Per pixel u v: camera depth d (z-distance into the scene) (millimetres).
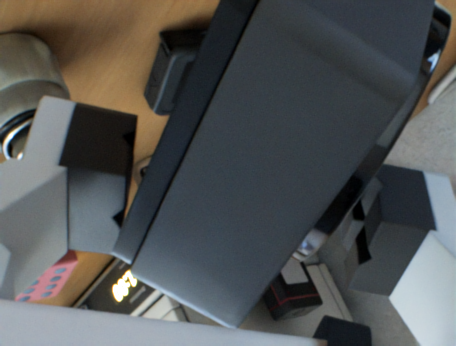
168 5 331
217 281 97
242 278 95
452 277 106
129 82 374
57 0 297
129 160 100
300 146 79
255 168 82
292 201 84
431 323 113
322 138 77
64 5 302
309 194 83
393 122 87
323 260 710
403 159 624
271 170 82
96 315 71
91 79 357
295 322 612
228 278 96
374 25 75
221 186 85
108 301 591
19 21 298
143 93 389
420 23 82
